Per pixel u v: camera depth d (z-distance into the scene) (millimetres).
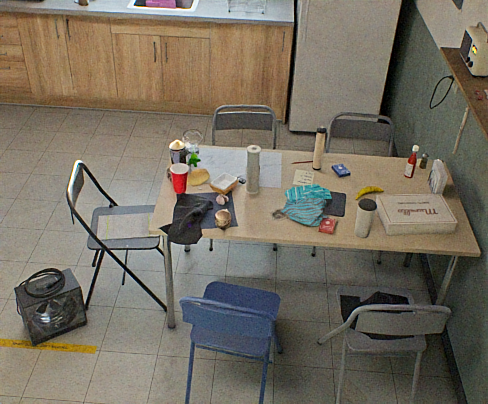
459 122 3090
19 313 3088
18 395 2798
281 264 3574
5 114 4944
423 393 2871
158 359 2988
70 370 2920
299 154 3207
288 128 4891
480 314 2638
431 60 3694
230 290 2765
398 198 2794
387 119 3482
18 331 3106
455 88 3058
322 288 3421
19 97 5044
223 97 4830
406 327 2338
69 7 4459
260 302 2710
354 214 2797
